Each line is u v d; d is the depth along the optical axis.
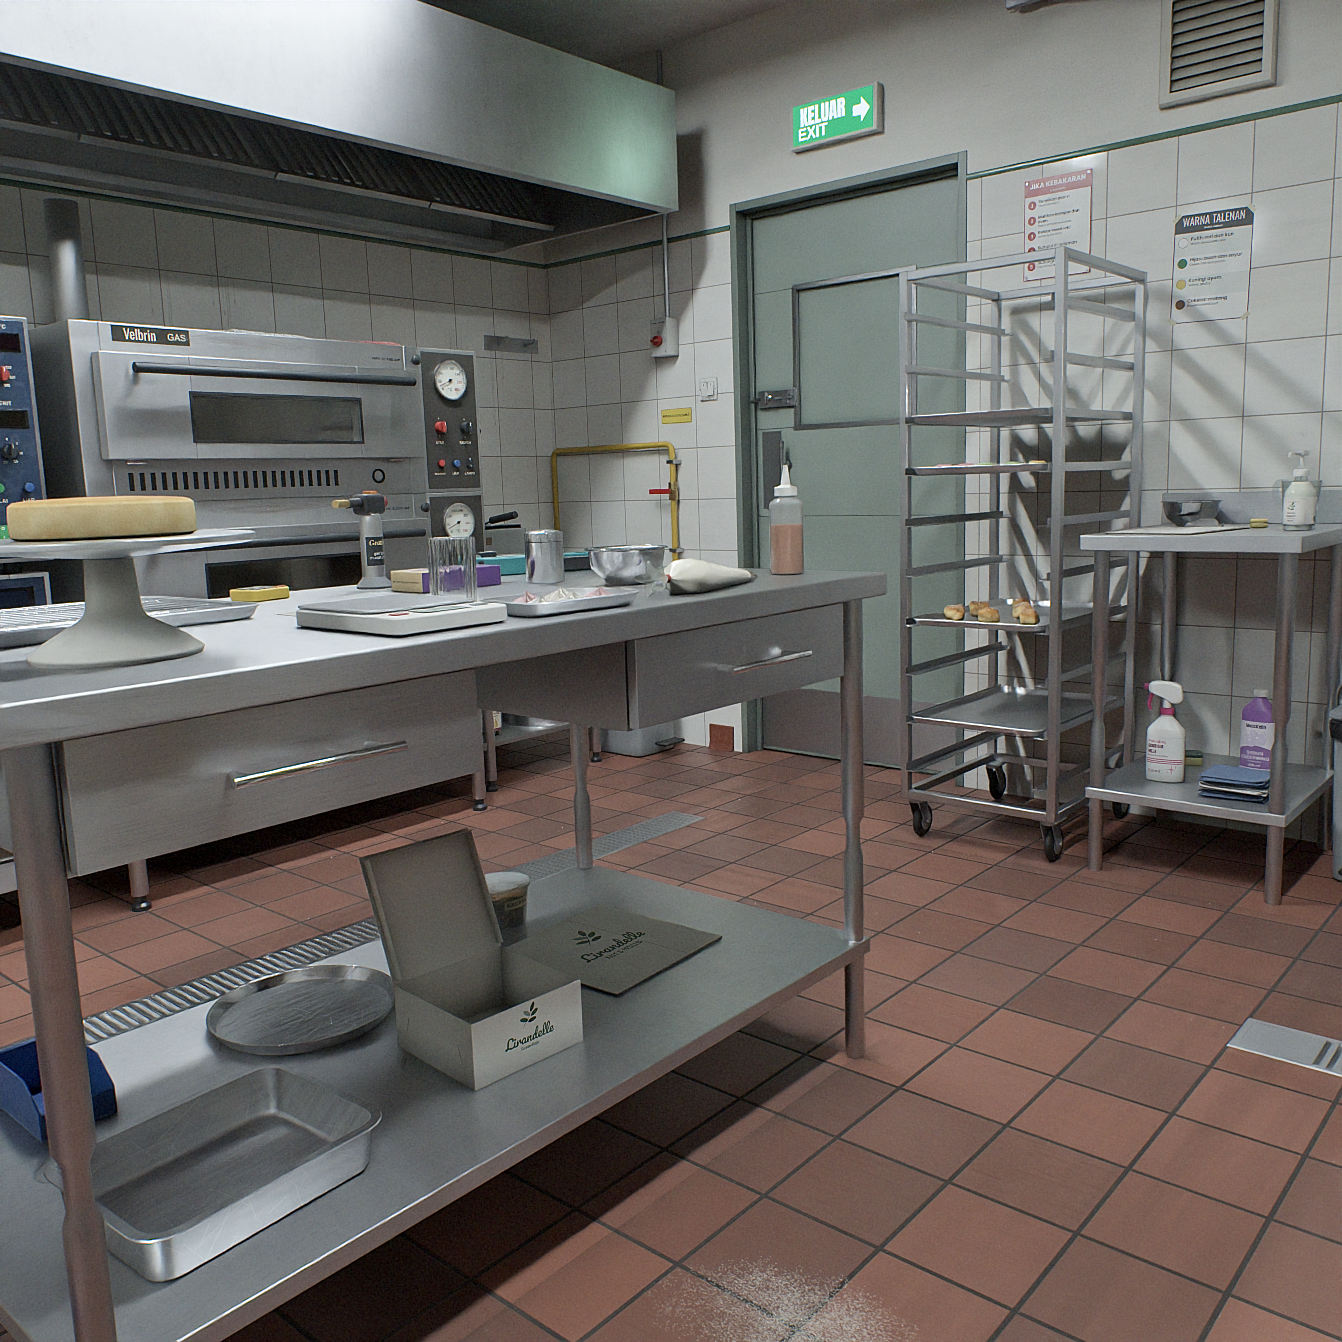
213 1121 1.547
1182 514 3.215
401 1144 1.521
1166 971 2.504
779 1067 2.148
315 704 1.231
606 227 4.750
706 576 1.755
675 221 4.516
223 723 1.154
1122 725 3.639
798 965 2.040
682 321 4.559
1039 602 3.687
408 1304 1.553
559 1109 1.594
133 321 3.727
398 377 3.392
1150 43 3.322
